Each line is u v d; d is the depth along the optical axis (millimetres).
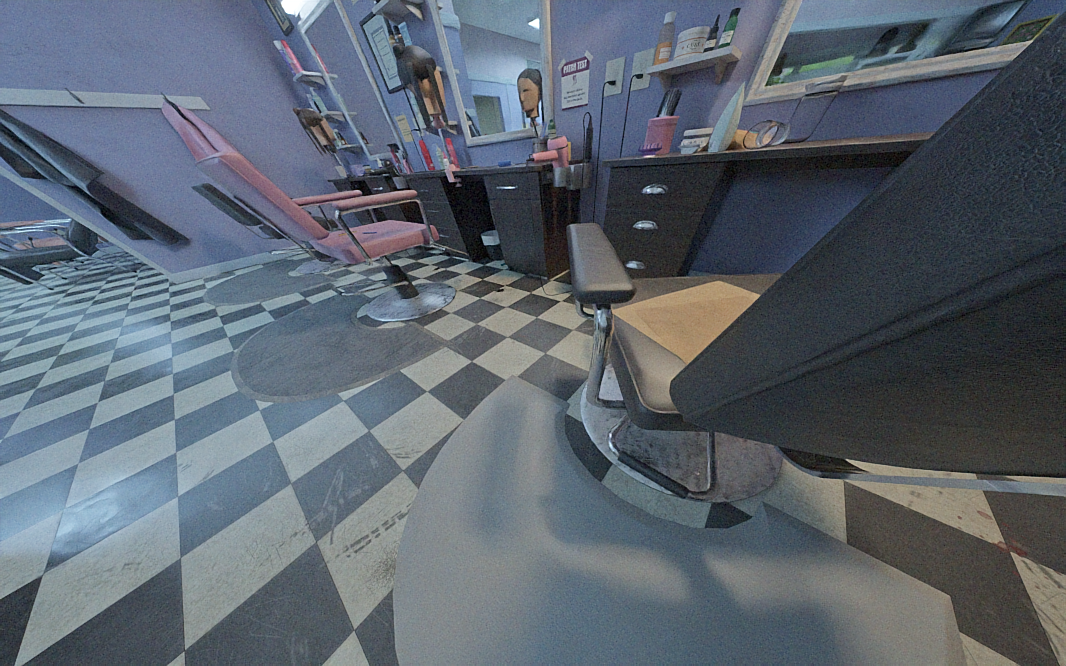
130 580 571
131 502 716
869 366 94
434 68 1130
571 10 999
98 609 535
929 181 65
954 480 193
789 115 874
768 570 494
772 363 127
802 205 1010
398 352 1177
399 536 597
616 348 450
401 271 1449
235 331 1495
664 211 991
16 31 1481
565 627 456
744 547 525
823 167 780
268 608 515
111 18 1645
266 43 2108
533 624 462
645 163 883
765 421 172
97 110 1746
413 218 2302
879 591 461
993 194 56
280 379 1088
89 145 1780
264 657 463
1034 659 396
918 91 716
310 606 513
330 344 1280
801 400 132
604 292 257
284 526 634
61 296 2323
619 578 502
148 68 1805
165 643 487
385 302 1589
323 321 1487
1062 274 52
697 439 696
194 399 1043
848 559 498
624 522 576
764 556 511
